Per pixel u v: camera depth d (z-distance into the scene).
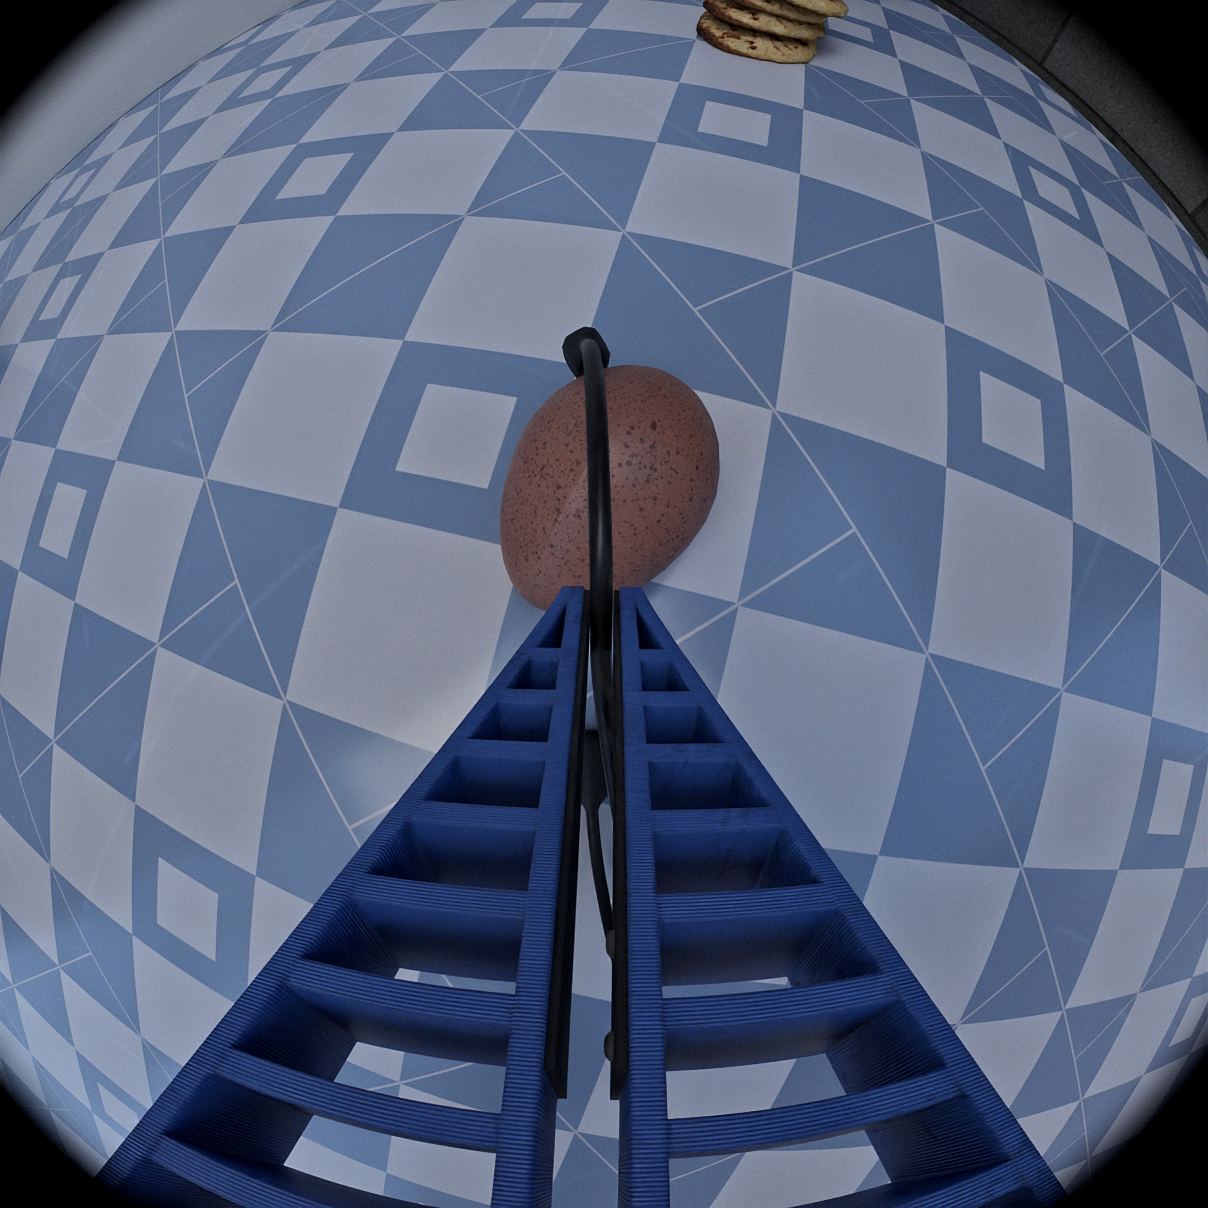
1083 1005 0.148
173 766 0.184
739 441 0.192
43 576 0.200
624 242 0.208
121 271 0.230
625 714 0.070
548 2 0.253
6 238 0.270
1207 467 0.183
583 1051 0.163
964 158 0.216
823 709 0.178
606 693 0.104
